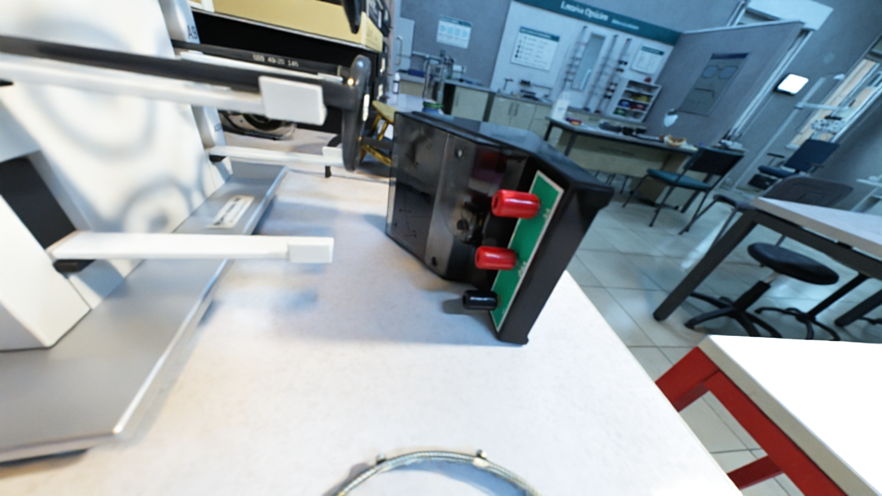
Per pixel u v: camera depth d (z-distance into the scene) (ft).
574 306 0.655
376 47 1.797
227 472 0.302
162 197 0.489
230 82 0.274
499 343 0.521
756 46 10.656
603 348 0.558
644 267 6.804
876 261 2.842
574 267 6.196
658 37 13.355
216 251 0.357
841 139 18.294
